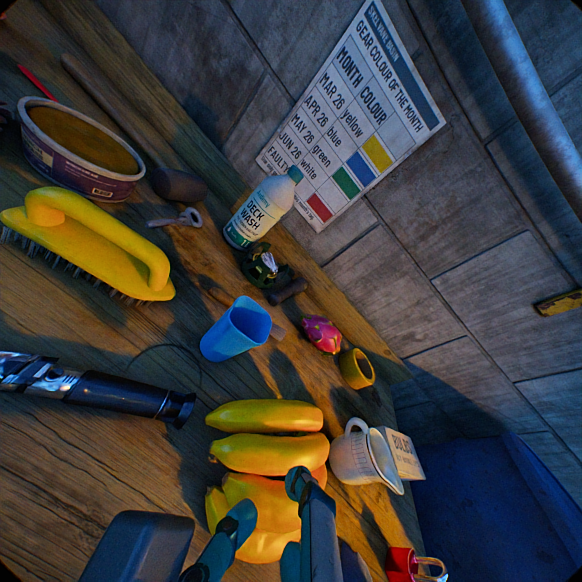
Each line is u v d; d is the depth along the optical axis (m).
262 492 0.211
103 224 0.224
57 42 0.474
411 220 0.551
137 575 0.063
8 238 0.225
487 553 0.456
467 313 0.621
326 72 0.467
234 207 0.597
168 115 0.536
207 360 0.309
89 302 0.247
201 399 0.274
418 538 0.431
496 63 0.376
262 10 0.458
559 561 0.405
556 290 0.546
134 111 0.535
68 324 0.225
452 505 0.529
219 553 0.147
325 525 0.122
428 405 0.809
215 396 0.289
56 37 0.481
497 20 0.353
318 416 0.288
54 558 0.159
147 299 0.266
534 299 0.565
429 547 0.510
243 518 0.172
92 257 0.242
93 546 0.171
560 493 0.707
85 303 0.244
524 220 0.503
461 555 0.476
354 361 0.544
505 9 0.350
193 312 0.336
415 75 0.438
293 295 0.602
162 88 0.515
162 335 0.283
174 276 0.348
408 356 0.740
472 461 0.579
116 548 0.066
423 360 0.727
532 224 0.503
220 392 0.297
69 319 0.227
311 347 0.523
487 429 0.787
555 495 0.708
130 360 0.243
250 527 0.173
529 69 0.366
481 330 0.633
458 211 0.519
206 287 0.385
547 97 0.376
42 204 0.212
